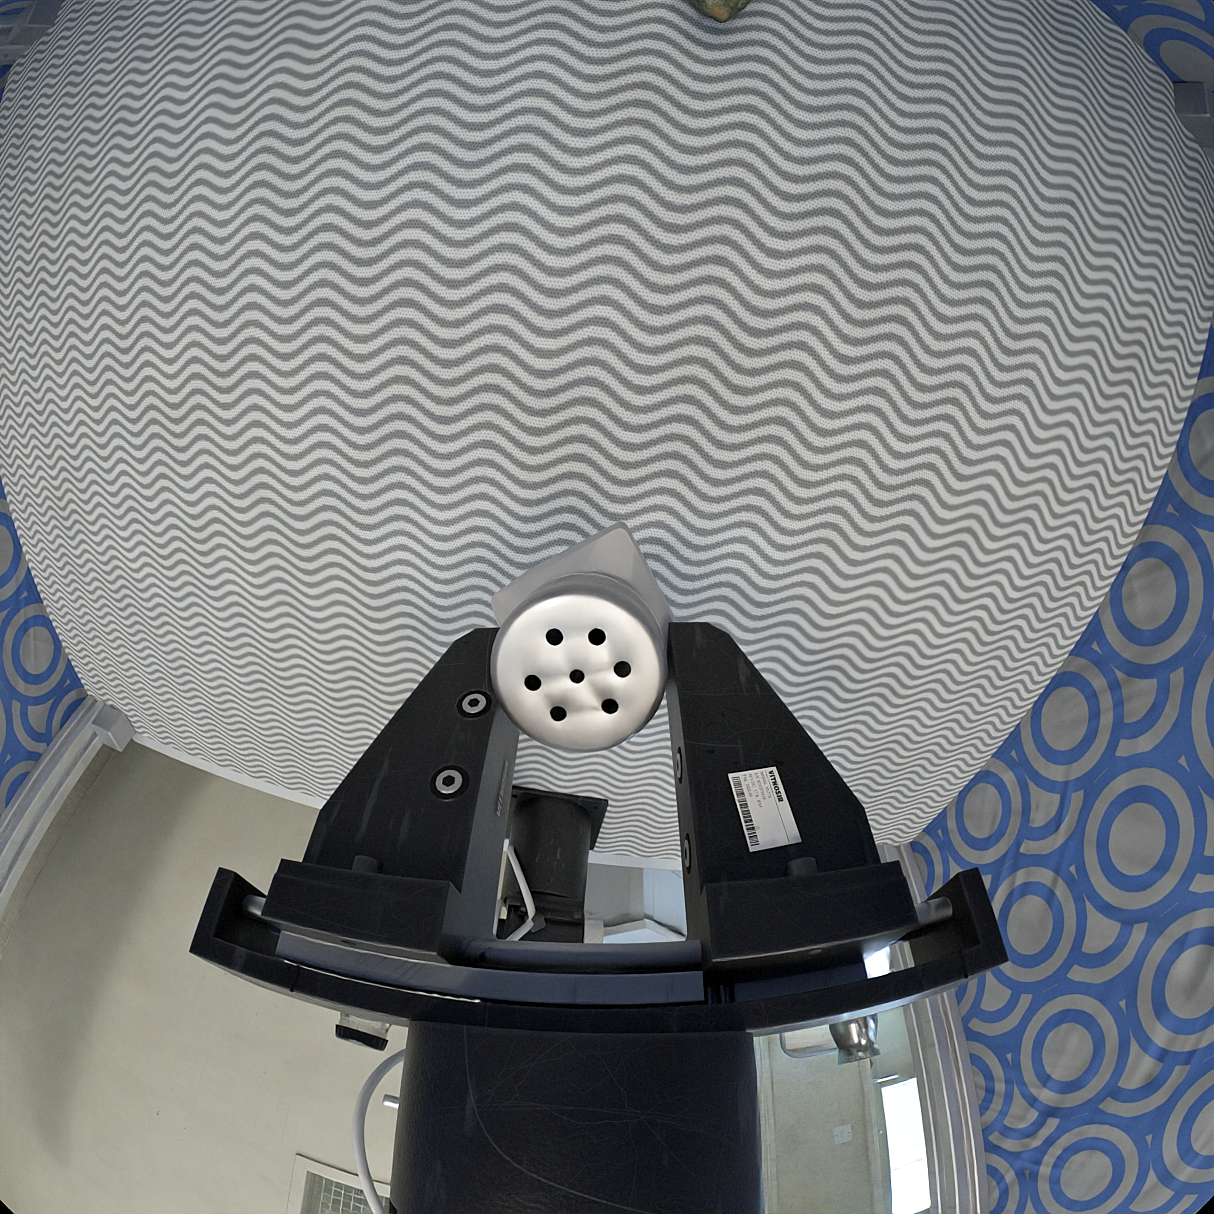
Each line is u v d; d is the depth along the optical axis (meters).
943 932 0.069
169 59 0.094
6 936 0.285
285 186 0.165
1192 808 0.157
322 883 0.069
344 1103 0.339
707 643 0.124
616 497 0.261
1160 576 0.221
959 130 0.134
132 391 0.219
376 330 0.213
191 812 0.610
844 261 0.186
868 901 0.064
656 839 0.450
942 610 0.292
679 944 0.072
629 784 0.399
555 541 0.277
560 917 0.322
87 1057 0.218
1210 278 0.122
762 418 0.233
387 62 0.132
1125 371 0.185
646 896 1.131
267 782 0.446
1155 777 0.198
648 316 0.209
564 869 0.356
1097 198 0.130
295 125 0.145
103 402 0.220
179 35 0.084
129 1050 0.268
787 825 0.084
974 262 0.174
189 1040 0.328
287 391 0.228
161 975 0.383
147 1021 0.318
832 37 0.118
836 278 0.191
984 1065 0.232
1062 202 0.140
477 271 0.198
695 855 0.082
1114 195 0.124
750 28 0.122
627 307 0.207
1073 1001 0.187
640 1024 0.058
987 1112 0.193
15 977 0.231
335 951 0.066
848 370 0.216
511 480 0.257
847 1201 0.834
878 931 0.060
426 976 0.064
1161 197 0.108
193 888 0.510
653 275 0.198
